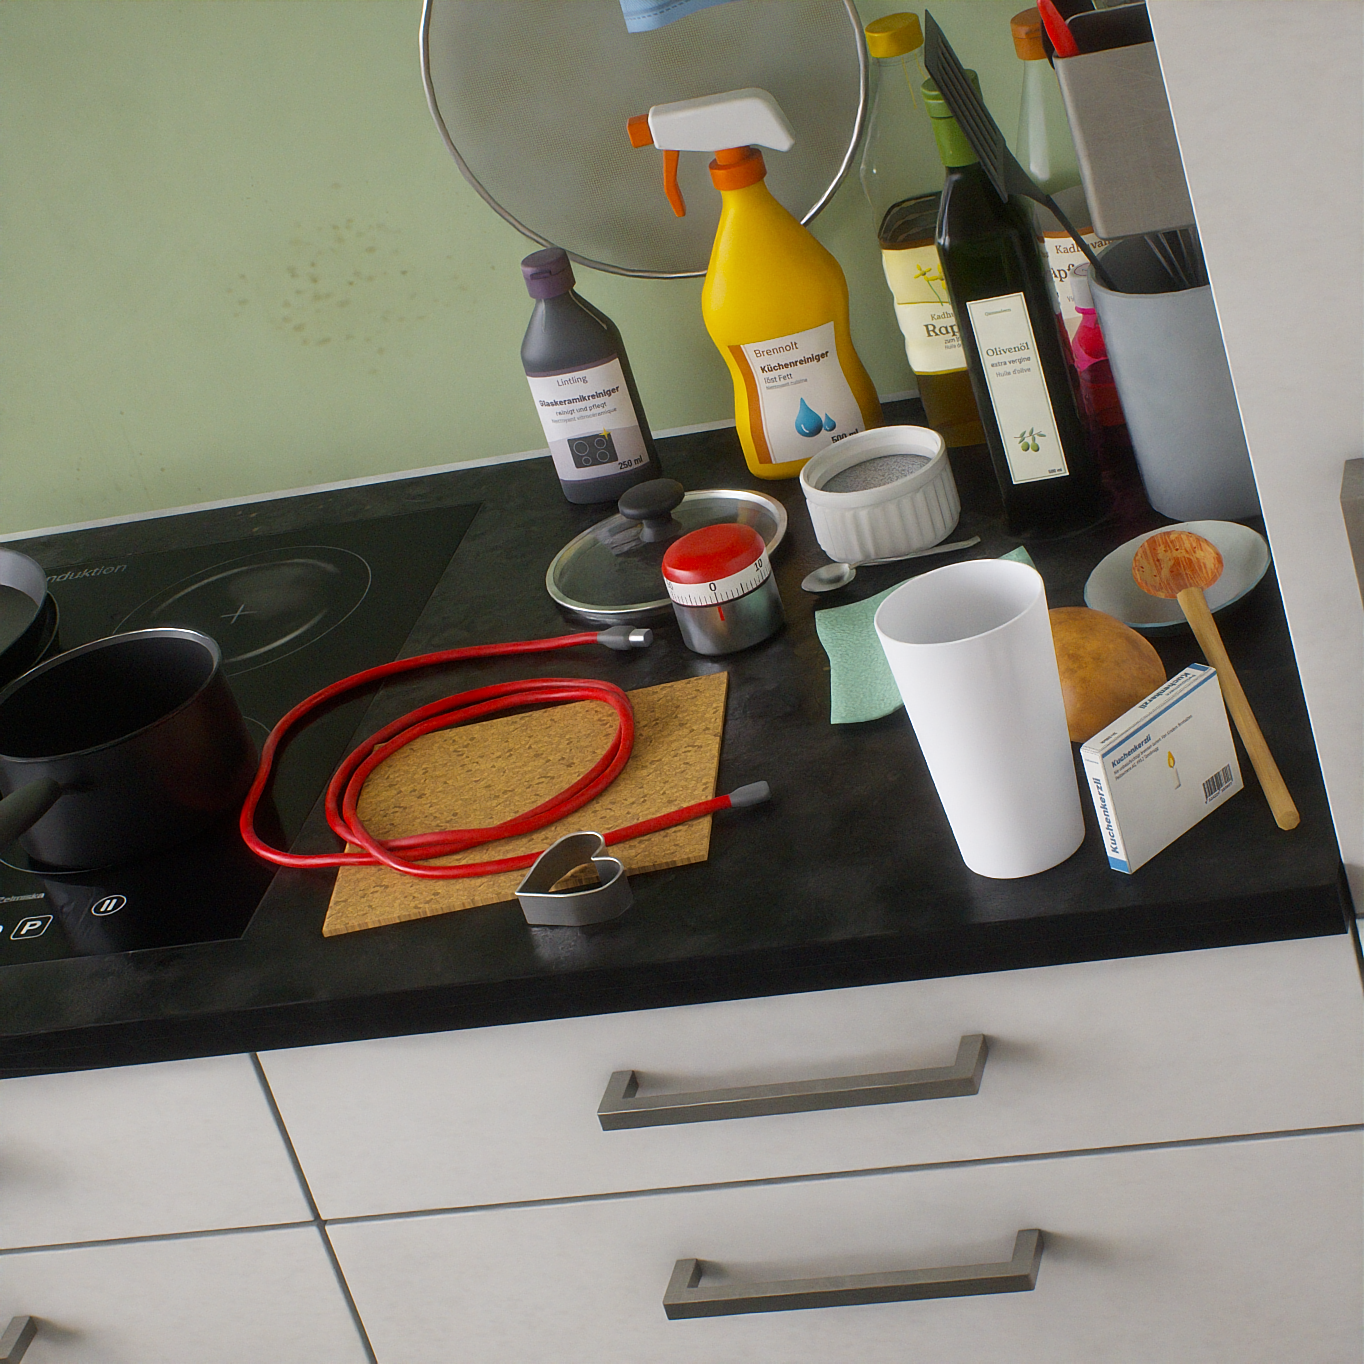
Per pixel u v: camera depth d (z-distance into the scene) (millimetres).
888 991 1968
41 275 2596
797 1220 2058
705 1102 1983
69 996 2101
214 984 2069
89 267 2584
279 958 2074
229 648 2446
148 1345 2207
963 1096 1992
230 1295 2174
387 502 2585
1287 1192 1979
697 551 2234
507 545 2469
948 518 2299
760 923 1969
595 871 2055
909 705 1907
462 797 2171
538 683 2268
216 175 2528
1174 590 2118
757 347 2394
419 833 2147
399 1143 2090
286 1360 2190
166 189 2541
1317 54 1664
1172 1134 1976
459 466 2600
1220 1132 1969
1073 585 2204
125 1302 2194
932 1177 2023
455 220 2507
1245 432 1764
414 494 2584
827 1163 2034
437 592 2435
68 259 2585
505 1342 2147
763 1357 2112
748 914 1980
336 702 2334
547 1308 2128
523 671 2301
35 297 2605
